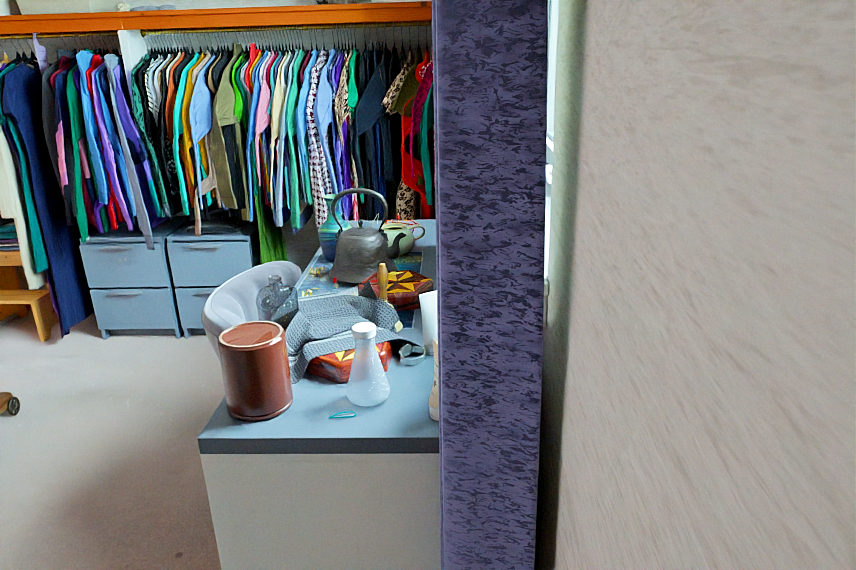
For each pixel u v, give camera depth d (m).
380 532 1.159
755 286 0.319
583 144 0.731
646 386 0.503
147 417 2.528
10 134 2.804
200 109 2.695
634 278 0.532
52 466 2.244
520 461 0.925
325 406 1.177
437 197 0.858
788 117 0.285
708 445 0.381
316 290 1.738
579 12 0.743
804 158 0.273
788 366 0.288
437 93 0.803
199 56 2.788
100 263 3.058
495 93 0.759
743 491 0.336
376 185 2.842
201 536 1.899
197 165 2.760
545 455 1.078
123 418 2.526
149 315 3.149
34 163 2.844
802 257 0.276
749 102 0.323
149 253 3.031
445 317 0.894
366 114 2.674
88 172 2.835
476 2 0.735
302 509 1.146
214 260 3.032
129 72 2.723
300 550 1.180
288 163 2.805
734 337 0.344
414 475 1.111
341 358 1.258
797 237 0.279
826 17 0.256
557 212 0.919
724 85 0.352
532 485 0.931
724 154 0.353
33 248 2.914
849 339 0.244
